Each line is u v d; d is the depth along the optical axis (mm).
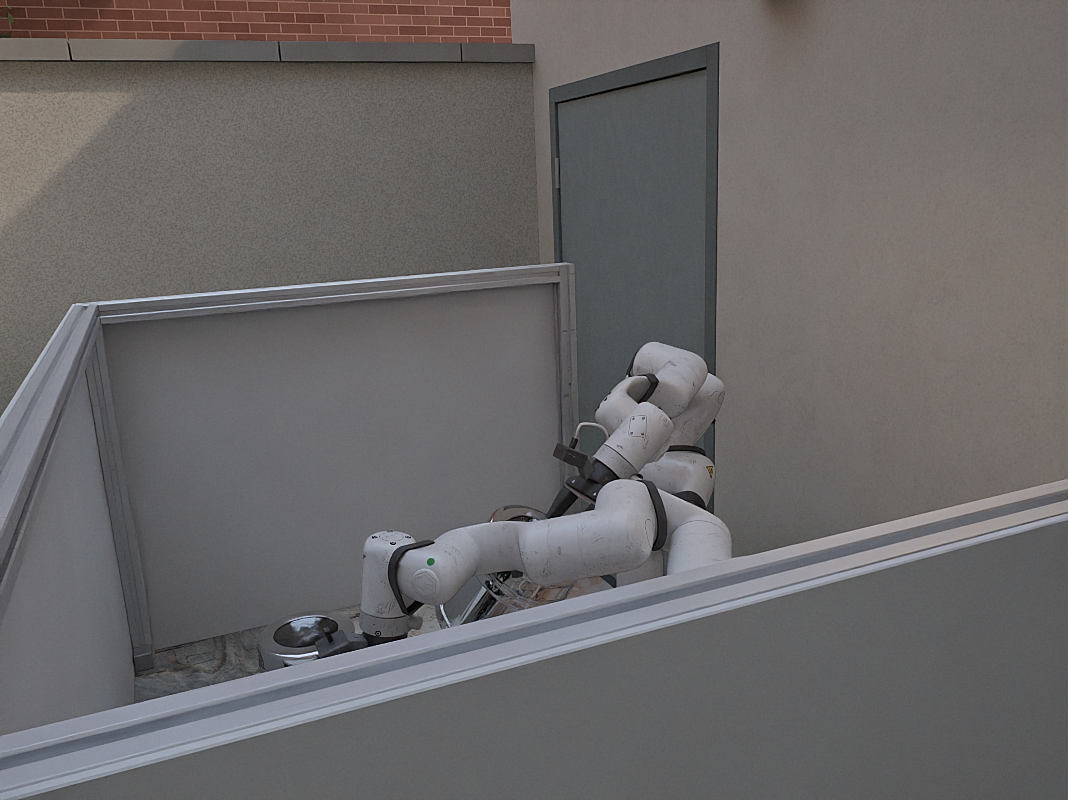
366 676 390
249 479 1923
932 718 502
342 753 359
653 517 1154
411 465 2065
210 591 1942
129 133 2715
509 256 3239
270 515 1958
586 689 401
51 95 2620
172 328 1796
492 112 3101
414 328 1997
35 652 828
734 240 2092
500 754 390
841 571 459
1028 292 1369
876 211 1649
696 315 2306
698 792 442
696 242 2261
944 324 1532
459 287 1976
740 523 2223
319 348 1922
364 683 374
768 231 1964
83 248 2738
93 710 1154
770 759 458
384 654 396
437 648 402
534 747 397
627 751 419
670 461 1755
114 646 1520
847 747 479
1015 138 1356
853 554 477
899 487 1683
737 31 1979
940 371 1553
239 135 2826
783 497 2038
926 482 1617
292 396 1921
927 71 1497
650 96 2386
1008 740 535
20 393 955
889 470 1703
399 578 1184
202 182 2818
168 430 1835
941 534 497
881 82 1597
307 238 2970
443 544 1210
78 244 2731
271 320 1870
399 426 2033
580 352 3051
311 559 2017
